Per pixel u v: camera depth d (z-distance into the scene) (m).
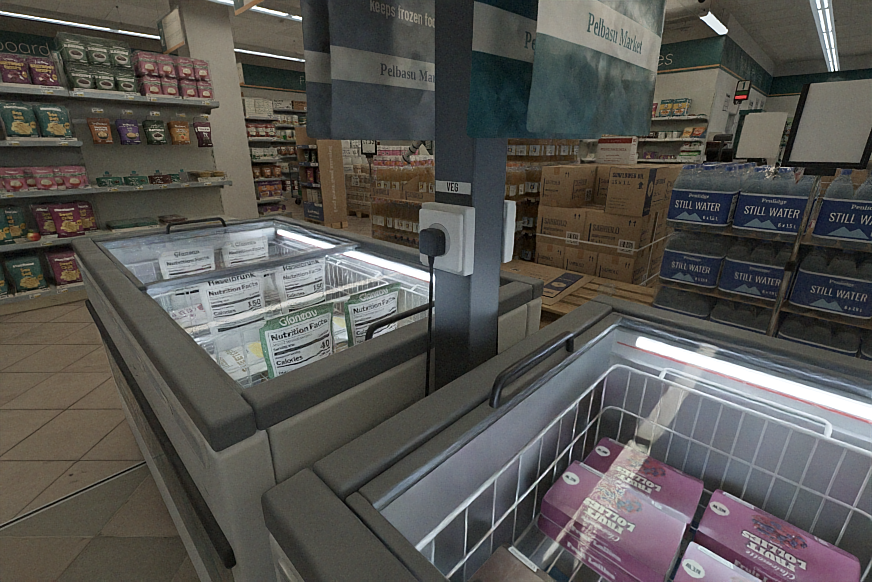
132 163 3.604
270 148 6.486
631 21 0.447
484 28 0.388
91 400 1.971
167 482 1.049
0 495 1.434
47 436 1.726
